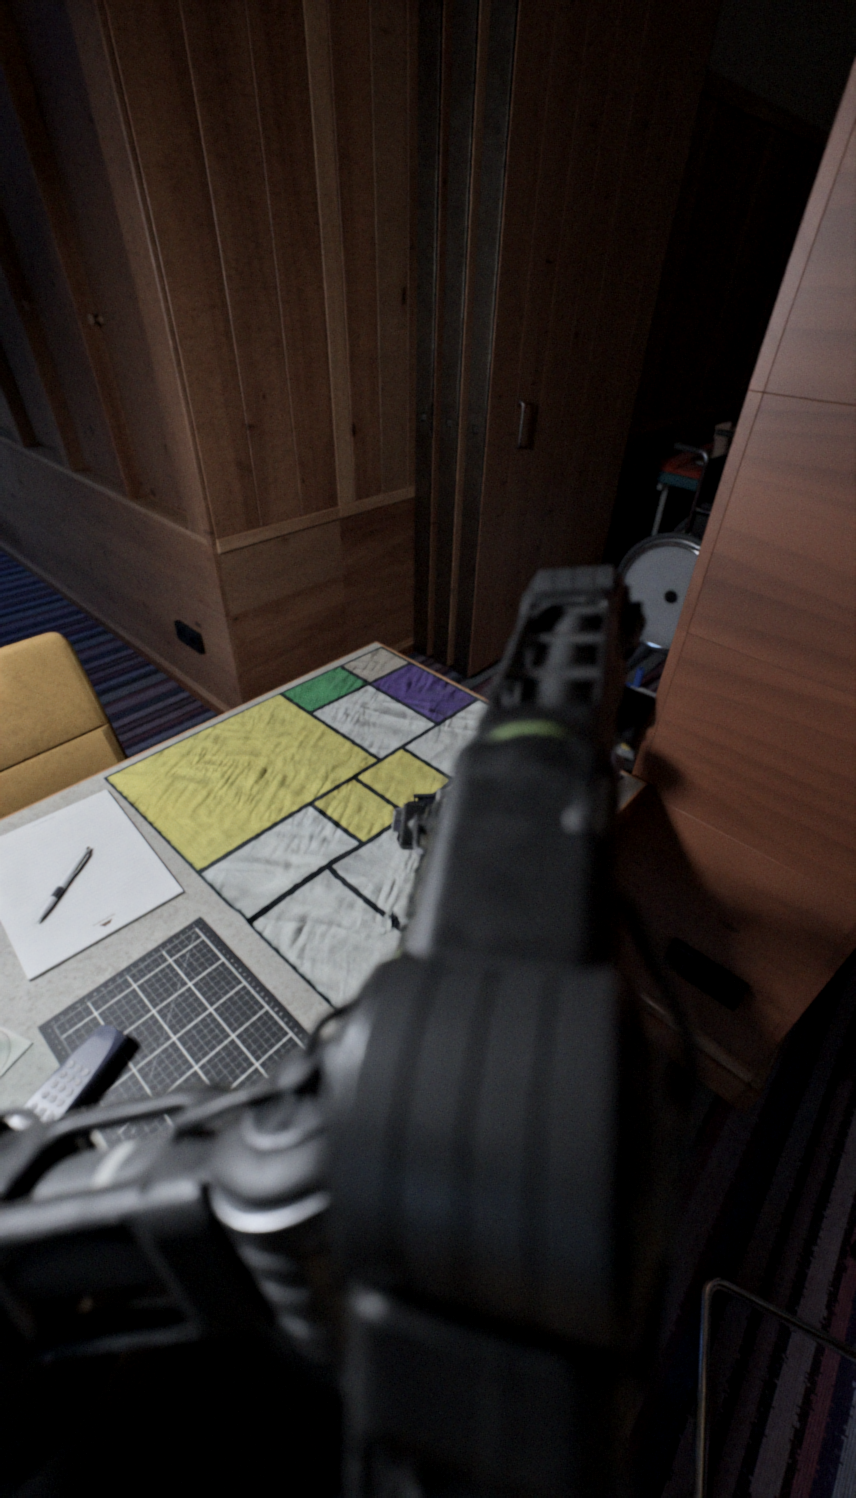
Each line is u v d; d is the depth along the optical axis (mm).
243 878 942
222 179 1509
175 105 1386
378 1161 152
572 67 1707
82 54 1321
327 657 2521
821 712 908
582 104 1788
